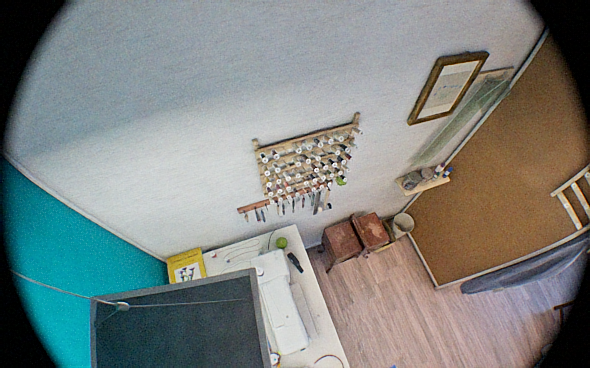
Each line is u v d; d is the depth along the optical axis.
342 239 1.804
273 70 0.663
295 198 1.375
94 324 0.384
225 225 1.362
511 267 1.272
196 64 0.575
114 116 0.604
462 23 0.716
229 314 0.410
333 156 1.082
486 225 1.470
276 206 1.300
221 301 0.381
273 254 1.197
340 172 1.116
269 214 1.436
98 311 0.402
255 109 0.756
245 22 0.532
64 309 0.626
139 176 0.820
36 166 0.620
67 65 0.456
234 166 0.955
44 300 0.560
